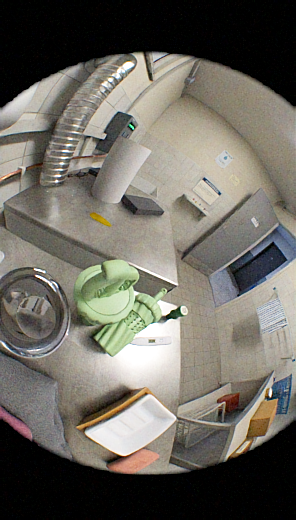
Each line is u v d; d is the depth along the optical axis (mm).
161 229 488
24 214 185
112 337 138
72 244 254
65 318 132
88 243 256
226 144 996
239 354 1225
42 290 140
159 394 138
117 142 241
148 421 78
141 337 192
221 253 2149
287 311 893
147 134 1076
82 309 87
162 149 1249
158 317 188
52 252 276
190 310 1741
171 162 1390
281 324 756
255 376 771
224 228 1754
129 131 497
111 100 189
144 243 369
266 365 750
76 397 80
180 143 1149
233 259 2249
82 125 158
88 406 78
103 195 366
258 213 1427
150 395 101
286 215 1218
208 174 1441
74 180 371
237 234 1799
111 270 69
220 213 1903
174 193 1762
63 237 238
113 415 66
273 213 1322
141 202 475
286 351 614
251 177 1271
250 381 775
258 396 269
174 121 880
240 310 1627
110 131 415
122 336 145
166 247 426
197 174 1477
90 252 271
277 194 1288
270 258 2926
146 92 219
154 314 183
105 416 61
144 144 1201
